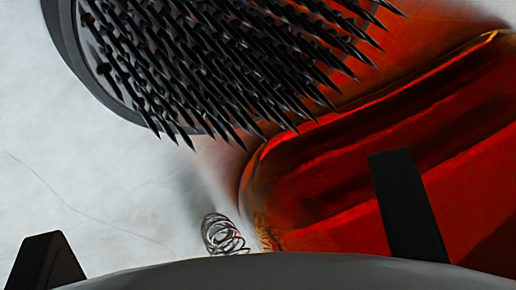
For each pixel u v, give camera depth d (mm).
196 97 163
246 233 212
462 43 206
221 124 172
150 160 190
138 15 155
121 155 187
